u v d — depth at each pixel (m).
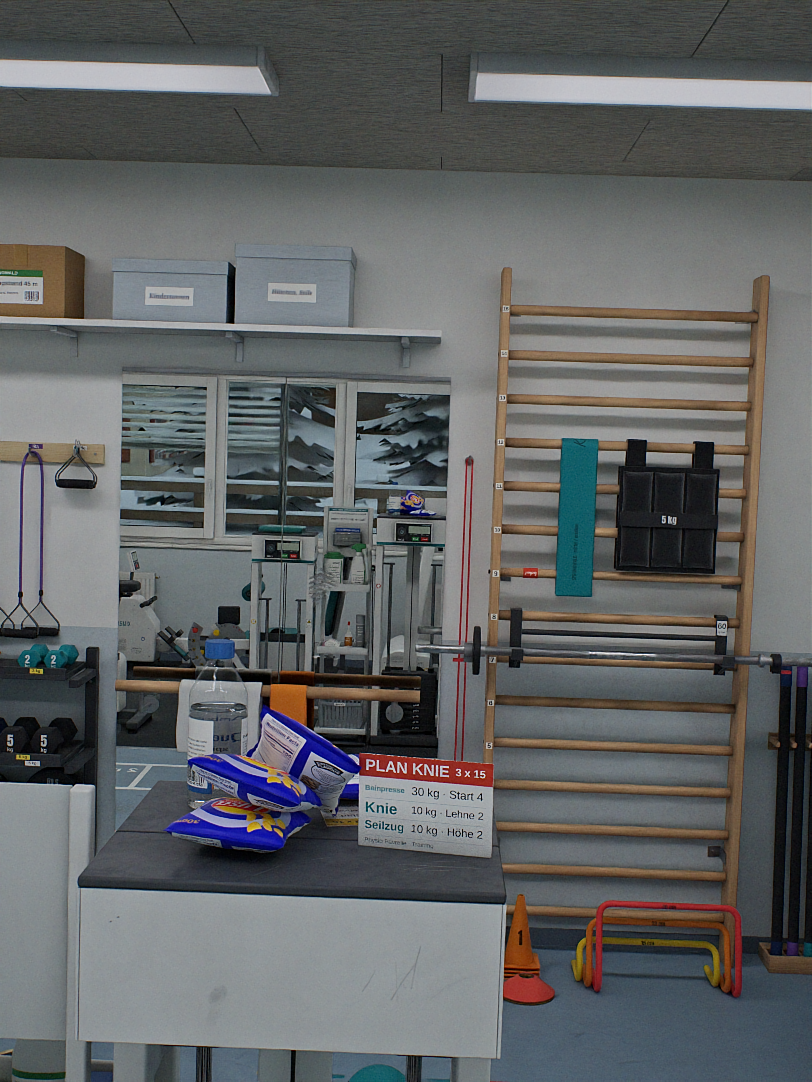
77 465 4.837
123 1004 1.367
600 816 4.889
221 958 1.361
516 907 4.634
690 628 4.831
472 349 4.774
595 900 4.913
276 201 4.751
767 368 4.756
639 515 4.644
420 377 4.772
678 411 4.774
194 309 4.506
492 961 1.355
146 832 1.518
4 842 1.554
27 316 4.527
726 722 4.853
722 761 4.864
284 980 1.361
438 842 1.472
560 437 4.790
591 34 3.109
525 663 4.744
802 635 4.823
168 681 4.734
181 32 3.200
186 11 3.040
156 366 4.804
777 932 4.758
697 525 4.641
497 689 4.863
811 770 4.768
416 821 1.474
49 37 3.278
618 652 4.599
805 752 4.854
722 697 4.846
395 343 4.779
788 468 4.780
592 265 4.743
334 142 4.337
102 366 4.809
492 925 1.352
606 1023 4.271
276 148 4.457
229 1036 1.367
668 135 4.084
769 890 4.895
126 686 4.720
